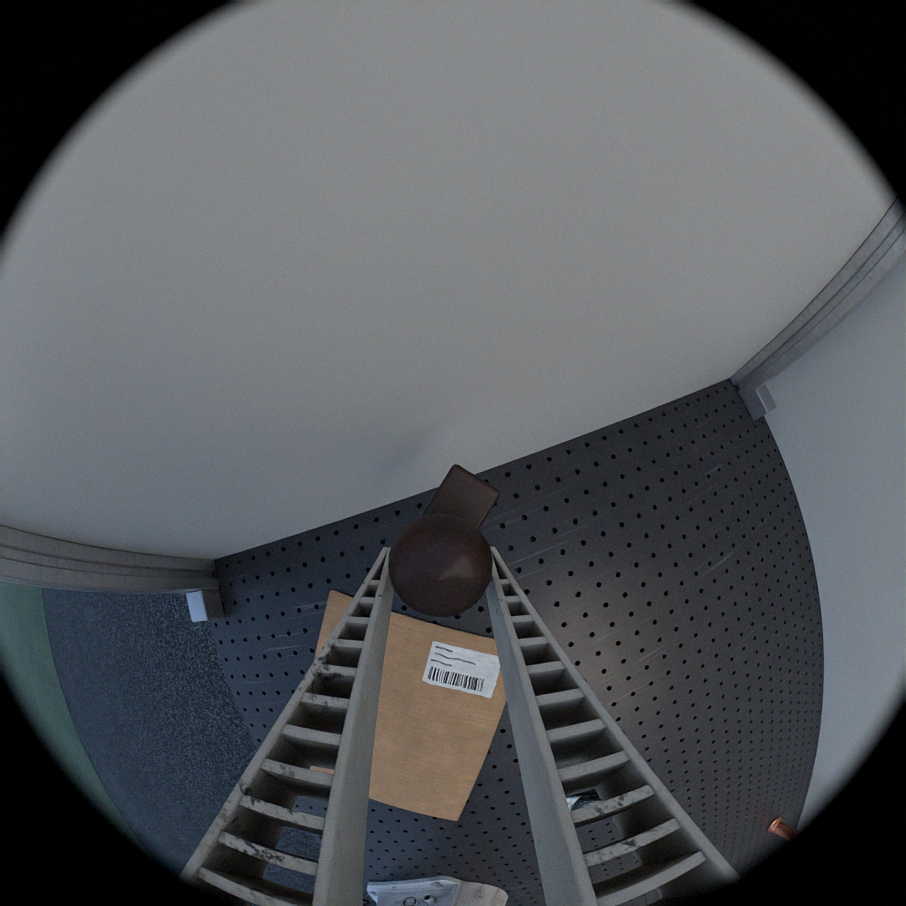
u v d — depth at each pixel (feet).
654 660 0.854
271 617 0.978
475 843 0.603
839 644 0.558
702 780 0.585
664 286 0.395
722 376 1.104
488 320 0.380
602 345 0.532
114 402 0.214
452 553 0.252
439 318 0.349
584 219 0.254
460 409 0.598
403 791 0.719
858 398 0.518
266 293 0.225
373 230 0.213
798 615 0.784
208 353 0.248
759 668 0.746
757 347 0.875
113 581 0.499
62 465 0.212
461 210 0.220
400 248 0.241
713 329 0.600
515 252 0.283
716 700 0.741
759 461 1.052
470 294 0.327
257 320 0.247
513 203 0.223
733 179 0.182
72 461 0.224
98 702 2.320
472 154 0.168
